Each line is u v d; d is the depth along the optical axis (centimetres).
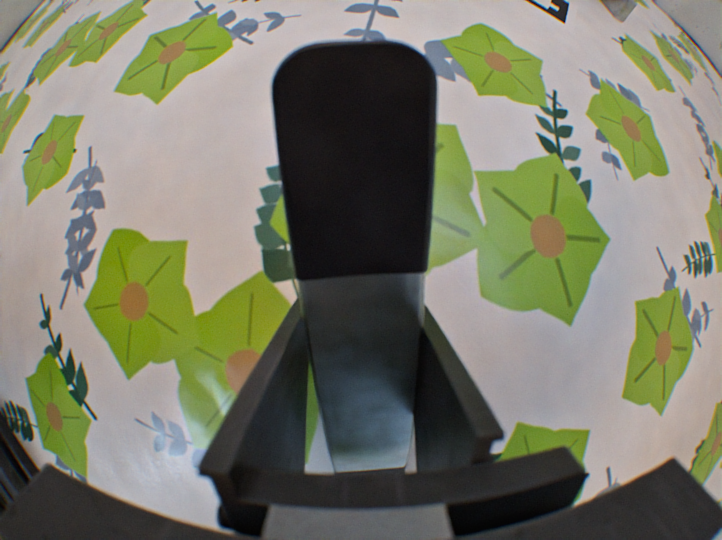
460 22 17.4
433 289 14.5
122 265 14.2
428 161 5.9
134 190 14.8
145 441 12.8
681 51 21.0
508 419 13.7
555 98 16.7
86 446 12.3
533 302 14.6
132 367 13.4
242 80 16.0
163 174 15.0
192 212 14.7
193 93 15.9
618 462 13.2
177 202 14.8
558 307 14.6
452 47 16.9
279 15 17.1
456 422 5.0
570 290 14.8
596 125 16.6
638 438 13.5
